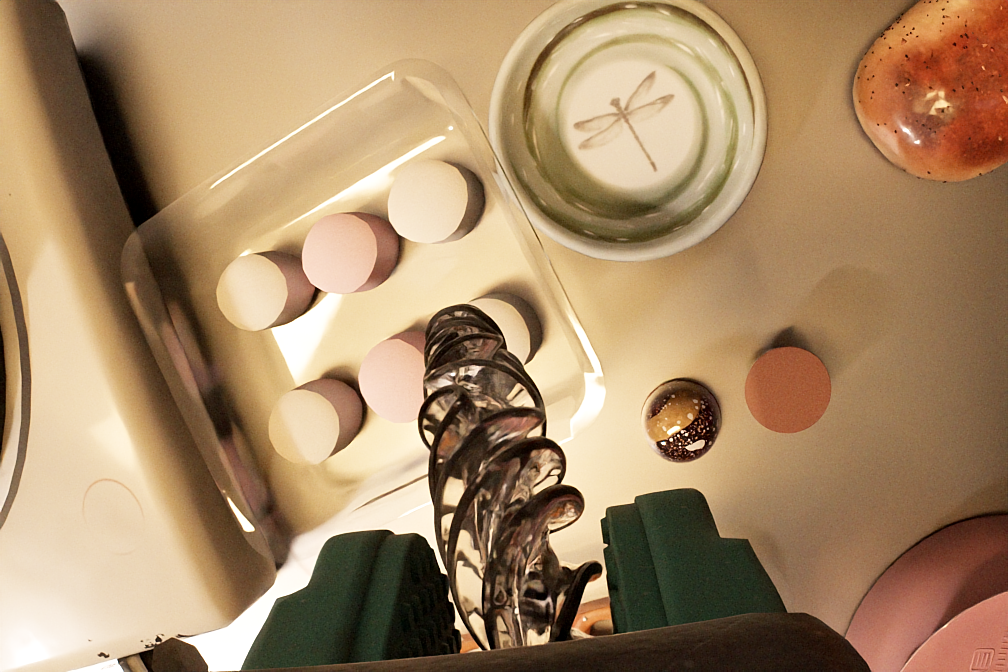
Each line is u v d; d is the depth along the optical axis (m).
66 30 0.333
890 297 0.304
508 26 0.321
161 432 0.308
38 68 0.307
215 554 0.309
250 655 0.073
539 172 0.313
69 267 0.299
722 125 0.299
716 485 0.326
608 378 0.329
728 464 0.324
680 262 0.319
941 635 0.259
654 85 0.305
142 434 0.302
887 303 0.304
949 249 0.297
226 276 0.321
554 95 0.312
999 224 0.292
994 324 0.296
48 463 0.309
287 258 0.332
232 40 0.345
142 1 0.352
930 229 0.298
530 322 0.309
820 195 0.305
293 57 0.341
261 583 0.330
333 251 0.310
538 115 0.313
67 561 0.313
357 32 0.334
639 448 0.330
